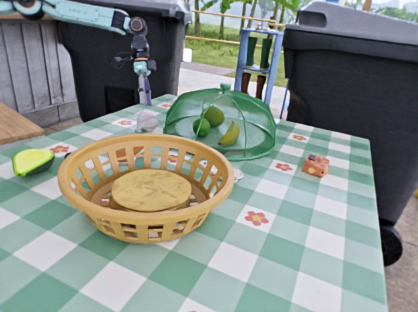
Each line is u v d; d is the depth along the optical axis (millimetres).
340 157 834
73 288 374
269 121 793
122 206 482
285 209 577
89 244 444
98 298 365
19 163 564
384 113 1188
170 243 463
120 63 868
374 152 1262
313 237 510
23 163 566
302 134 974
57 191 555
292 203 599
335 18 1162
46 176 597
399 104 1149
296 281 419
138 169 628
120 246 446
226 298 383
